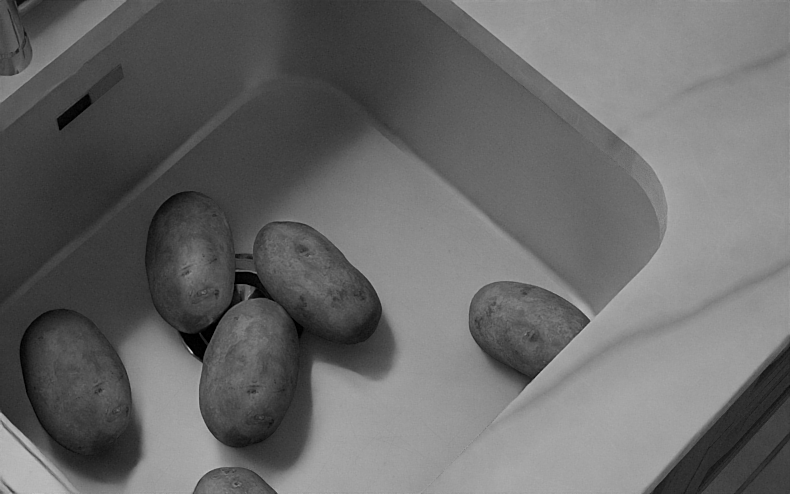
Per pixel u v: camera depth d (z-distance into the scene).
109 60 1.233
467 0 1.202
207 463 1.276
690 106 1.171
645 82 1.178
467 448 1.065
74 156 1.276
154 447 1.280
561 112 1.194
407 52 1.299
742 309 1.109
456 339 1.323
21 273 1.320
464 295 1.339
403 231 1.360
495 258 1.353
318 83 1.413
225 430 1.245
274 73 1.409
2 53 0.953
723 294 1.113
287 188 1.373
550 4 1.202
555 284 1.345
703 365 1.092
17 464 1.084
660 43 1.192
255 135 1.393
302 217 1.363
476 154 1.321
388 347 1.319
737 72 1.184
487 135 1.292
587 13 1.200
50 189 1.279
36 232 1.301
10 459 1.086
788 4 1.208
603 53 1.187
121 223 1.356
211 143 1.388
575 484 1.057
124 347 1.313
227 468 1.229
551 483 1.057
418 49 1.285
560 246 1.318
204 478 1.221
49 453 1.276
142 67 1.271
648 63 1.185
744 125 1.166
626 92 1.174
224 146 1.388
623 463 1.064
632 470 1.062
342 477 1.275
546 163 1.257
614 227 1.244
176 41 1.284
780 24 1.201
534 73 1.185
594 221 1.260
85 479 1.268
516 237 1.356
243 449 1.281
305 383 1.305
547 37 1.191
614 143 1.170
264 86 1.410
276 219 1.362
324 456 1.281
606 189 1.222
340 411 1.296
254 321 1.267
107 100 1.263
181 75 1.318
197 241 1.284
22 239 1.292
